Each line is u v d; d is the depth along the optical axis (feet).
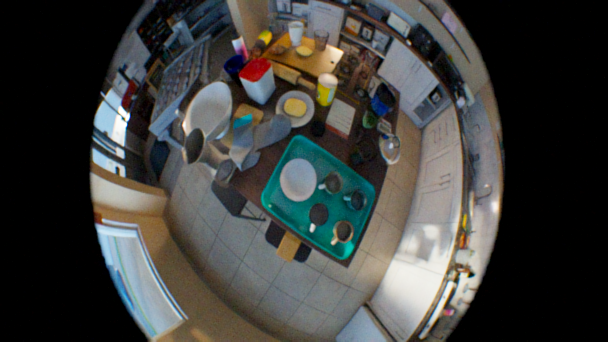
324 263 3.950
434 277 1.391
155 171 4.728
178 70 2.938
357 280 3.733
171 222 4.195
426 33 1.571
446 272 1.017
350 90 1.801
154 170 4.744
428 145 3.956
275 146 1.634
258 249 4.085
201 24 5.520
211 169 1.111
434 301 0.860
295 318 3.448
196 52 3.138
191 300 2.252
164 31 5.115
